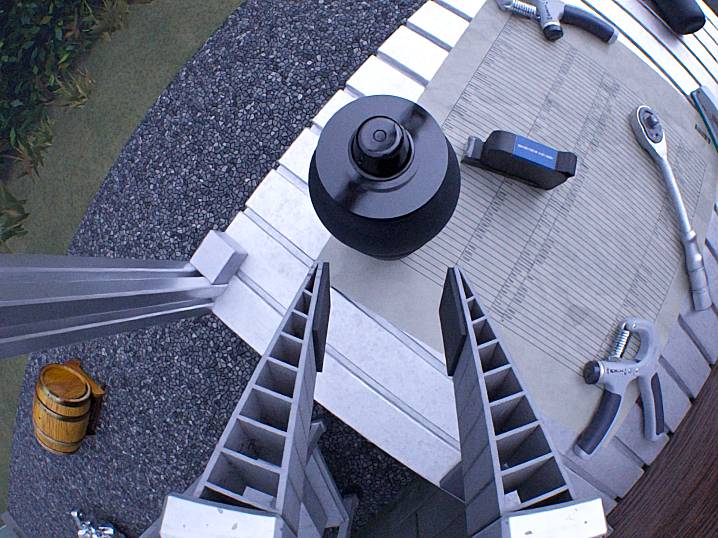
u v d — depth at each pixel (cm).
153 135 120.9
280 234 38.8
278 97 117.0
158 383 120.2
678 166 33.9
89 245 123.2
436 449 36.2
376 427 36.7
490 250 35.9
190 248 119.1
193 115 119.6
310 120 116.1
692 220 33.7
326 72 115.8
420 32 37.4
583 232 35.1
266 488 8.6
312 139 37.4
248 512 6.2
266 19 117.9
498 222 35.9
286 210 37.6
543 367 35.4
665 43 33.6
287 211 37.6
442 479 35.8
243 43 118.4
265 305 37.7
